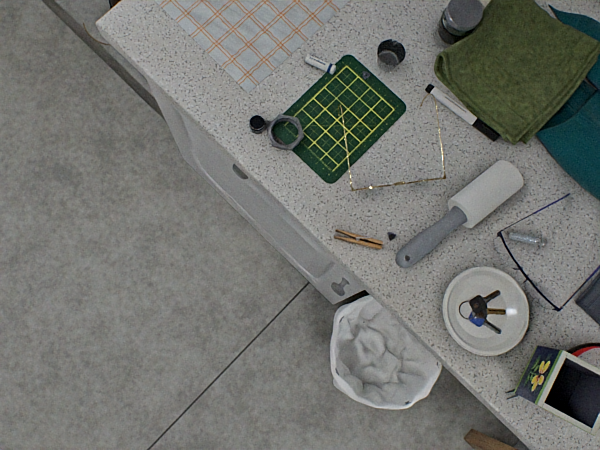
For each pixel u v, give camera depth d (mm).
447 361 800
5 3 1836
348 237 826
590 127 823
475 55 870
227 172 1225
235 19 883
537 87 871
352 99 866
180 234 1721
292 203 832
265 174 838
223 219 1736
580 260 838
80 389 1620
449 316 799
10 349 1631
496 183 800
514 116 859
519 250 836
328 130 854
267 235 1506
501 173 805
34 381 1617
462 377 797
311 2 896
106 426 1604
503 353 805
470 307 812
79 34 1773
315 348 1676
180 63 865
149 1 882
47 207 1715
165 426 1612
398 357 1642
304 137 850
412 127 865
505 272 828
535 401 701
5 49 1806
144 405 1620
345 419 1641
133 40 868
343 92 867
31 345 1636
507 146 867
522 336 788
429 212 840
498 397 793
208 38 875
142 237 1713
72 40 1824
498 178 802
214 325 1674
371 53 885
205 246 1717
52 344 1639
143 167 1755
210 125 848
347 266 819
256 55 873
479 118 866
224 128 849
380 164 850
